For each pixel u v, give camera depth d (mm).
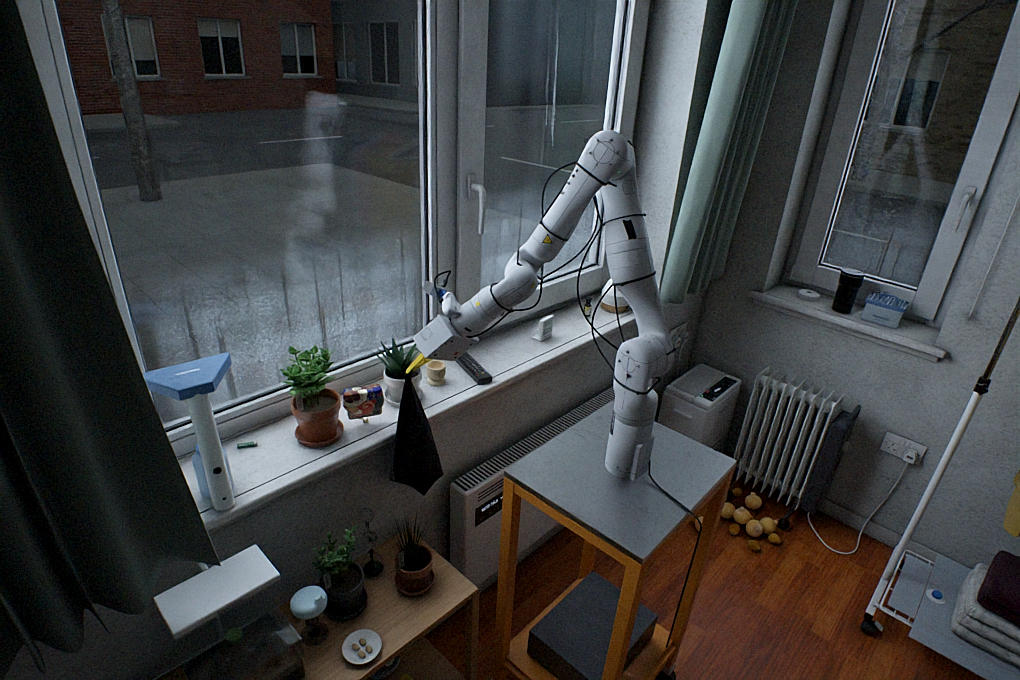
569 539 2296
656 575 2151
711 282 2554
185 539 949
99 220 1002
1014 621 1667
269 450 1312
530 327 1976
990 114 1837
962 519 2106
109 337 768
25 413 734
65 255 724
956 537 2138
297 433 1360
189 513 914
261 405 1382
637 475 1289
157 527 938
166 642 1170
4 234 625
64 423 725
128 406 826
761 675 1797
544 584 2092
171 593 1016
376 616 1316
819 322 2264
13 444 695
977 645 1752
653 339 1181
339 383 1528
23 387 711
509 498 1317
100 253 1018
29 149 661
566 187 1157
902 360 2100
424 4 1332
